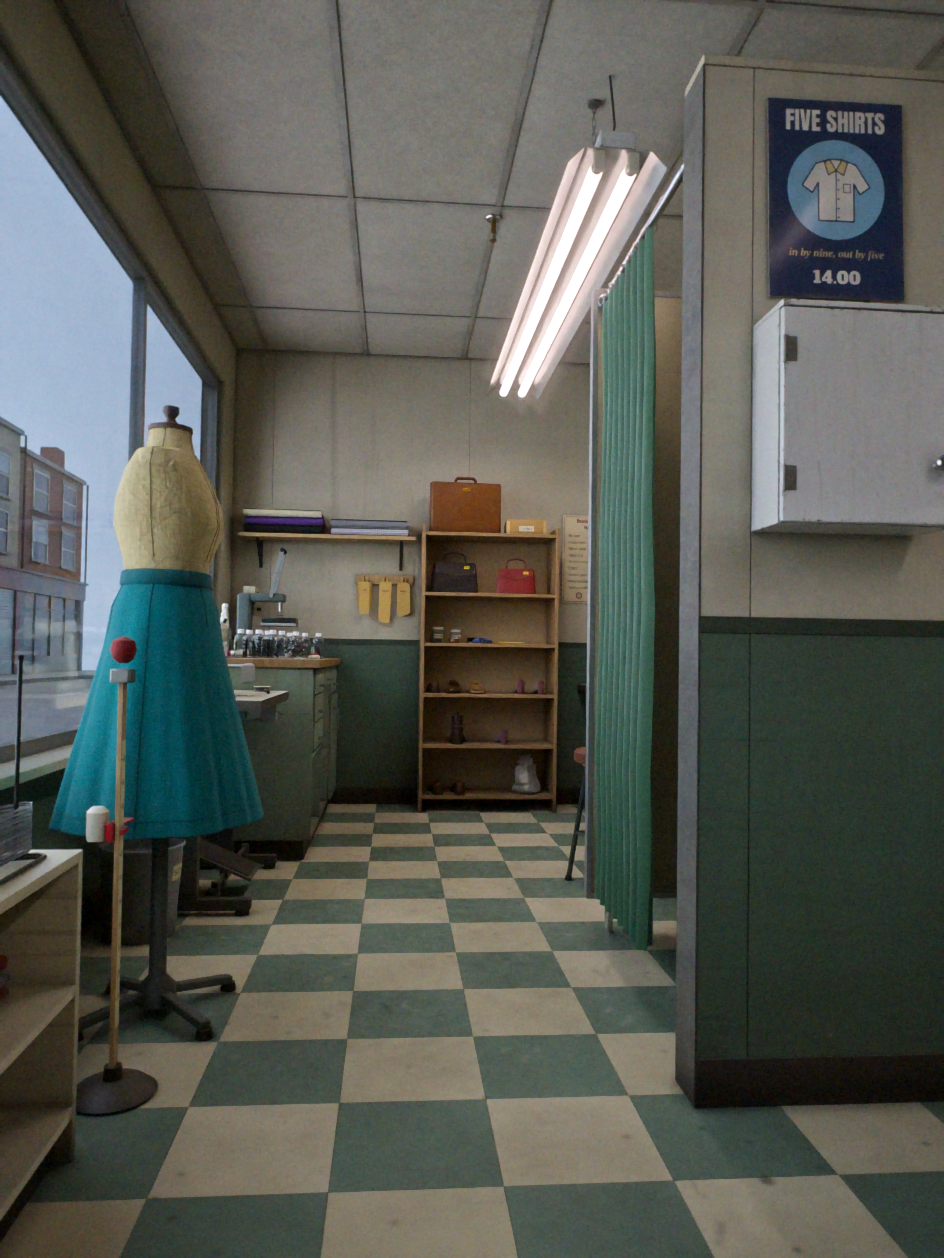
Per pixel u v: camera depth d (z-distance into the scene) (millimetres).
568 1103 1840
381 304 4732
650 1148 1676
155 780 2052
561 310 3744
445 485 5329
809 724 1870
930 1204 1517
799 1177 1590
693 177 1933
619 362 2719
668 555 3023
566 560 5602
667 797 3002
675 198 3594
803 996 1854
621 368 2712
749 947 1847
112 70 2847
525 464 5606
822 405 1736
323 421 5507
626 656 2561
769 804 1859
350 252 4128
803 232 1888
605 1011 2321
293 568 5469
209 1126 1730
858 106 1906
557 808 5407
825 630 1876
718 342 1875
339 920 3075
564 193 2863
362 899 3342
